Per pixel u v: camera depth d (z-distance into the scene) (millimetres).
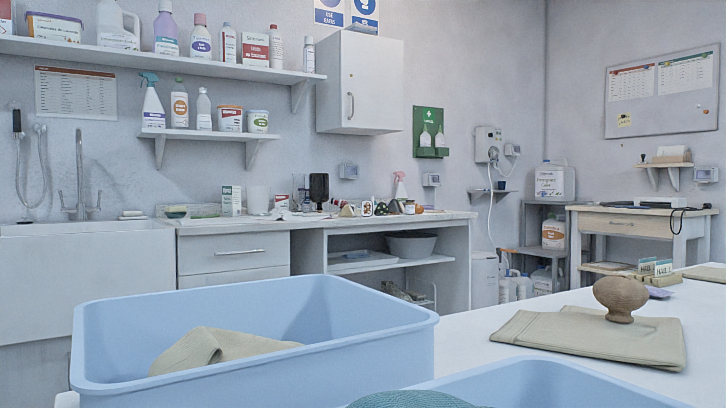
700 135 2759
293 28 2552
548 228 3411
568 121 3501
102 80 2085
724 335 800
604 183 3273
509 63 3445
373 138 2849
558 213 3596
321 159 2670
